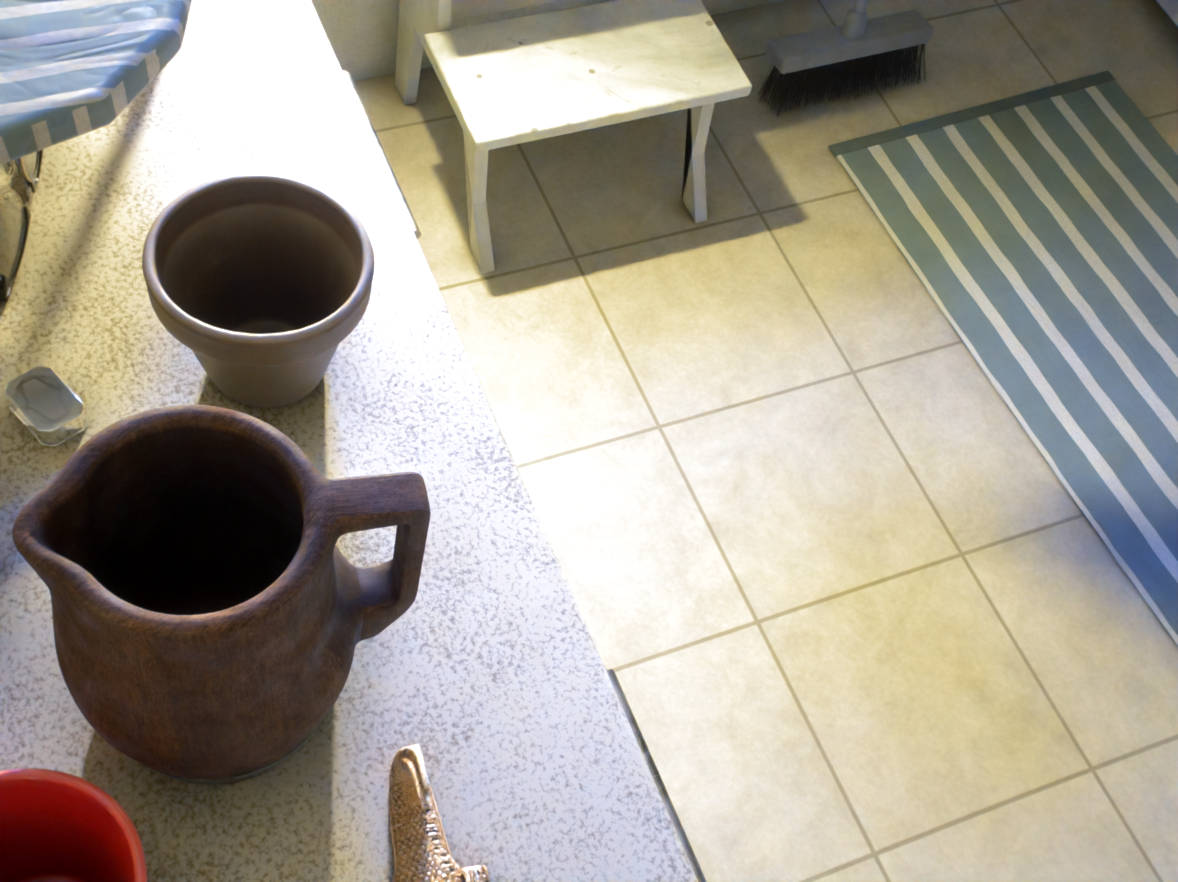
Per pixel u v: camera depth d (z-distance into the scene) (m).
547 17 1.941
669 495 1.860
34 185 0.847
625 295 2.027
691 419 1.929
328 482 0.587
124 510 0.623
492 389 1.909
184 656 0.553
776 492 1.886
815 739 1.709
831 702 1.737
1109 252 2.193
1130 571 1.893
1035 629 1.832
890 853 1.649
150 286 0.713
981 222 2.191
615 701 0.737
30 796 0.594
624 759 0.721
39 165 0.865
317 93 0.931
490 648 0.742
